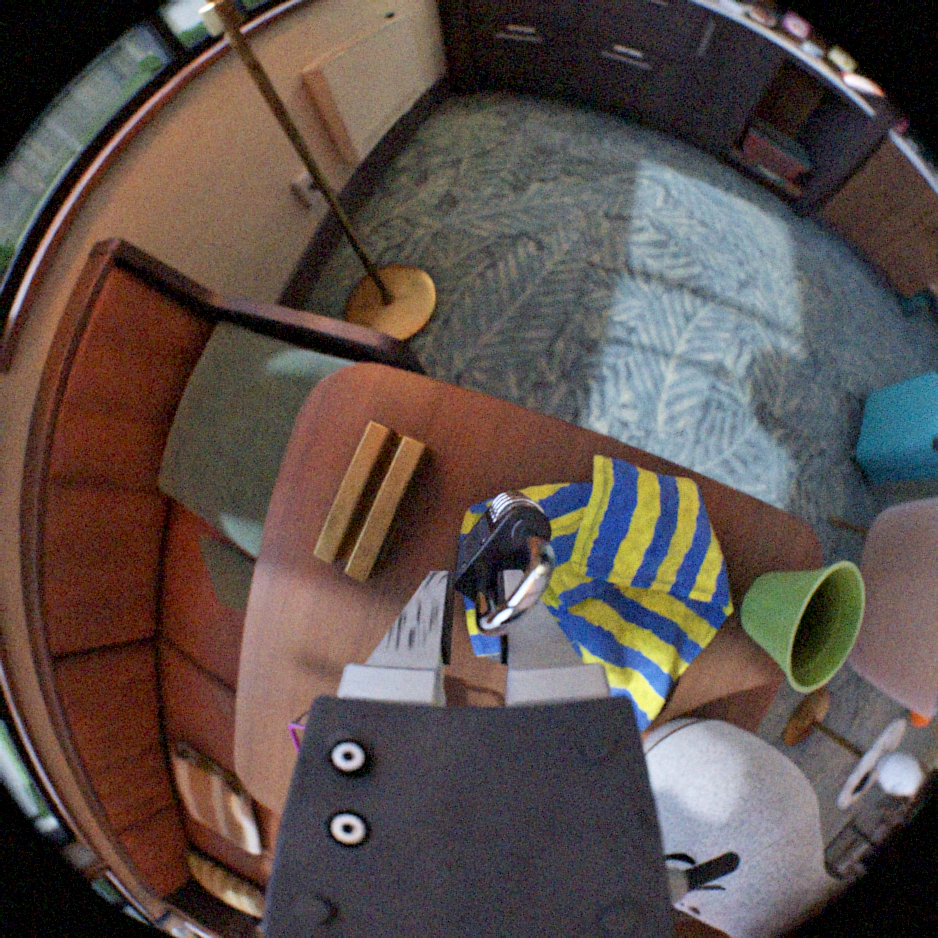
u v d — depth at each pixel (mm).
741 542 308
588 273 1085
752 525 308
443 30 769
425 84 1004
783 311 1032
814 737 893
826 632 223
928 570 390
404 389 336
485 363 1087
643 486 278
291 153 701
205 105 345
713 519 311
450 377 1091
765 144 797
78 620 392
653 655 284
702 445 1032
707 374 1042
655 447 1042
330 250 1127
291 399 533
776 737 923
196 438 526
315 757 53
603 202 1099
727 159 1043
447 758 55
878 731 811
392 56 638
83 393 367
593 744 54
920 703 261
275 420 527
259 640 332
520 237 1107
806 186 856
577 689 78
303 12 295
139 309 426
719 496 312
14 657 236
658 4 344
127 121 223
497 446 328
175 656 648
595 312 1076
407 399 336
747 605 290
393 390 337
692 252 1068
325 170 878
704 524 284
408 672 85
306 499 337
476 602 109
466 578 129
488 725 61
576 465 323
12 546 286
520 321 1089
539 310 1087
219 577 644
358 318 1096
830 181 693
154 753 558
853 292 1003
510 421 329
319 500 336
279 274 957
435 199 1138
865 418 902
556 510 308
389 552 329
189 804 555
